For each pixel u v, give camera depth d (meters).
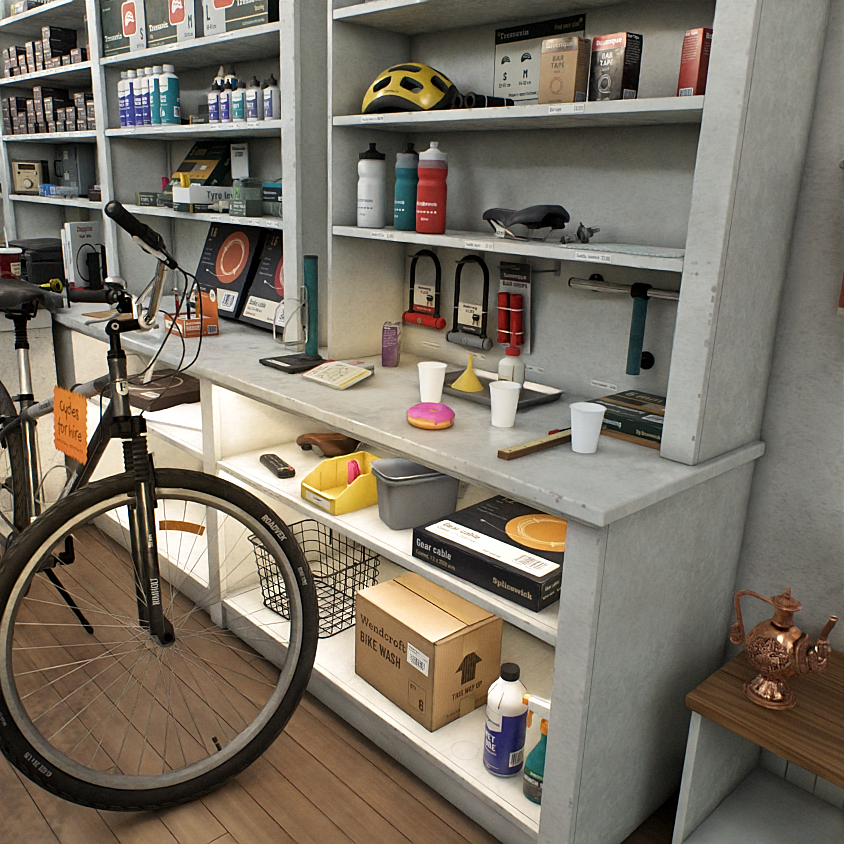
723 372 1.484
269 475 2.156
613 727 1.511
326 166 2.302
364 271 2.252
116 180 3.137
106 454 3.067
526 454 1.513
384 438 1.627
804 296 1.560
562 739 1.455
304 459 2.290
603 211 1.837
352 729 1.980
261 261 2.706
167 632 1.697
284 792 1.768
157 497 1.762
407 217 2.016
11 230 3.992
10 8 3.620
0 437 2.198
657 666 1.585
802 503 1.633
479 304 2.166
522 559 1.575
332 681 2.003
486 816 1.675
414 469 1.919
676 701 1.693
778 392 1.629
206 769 1.748
